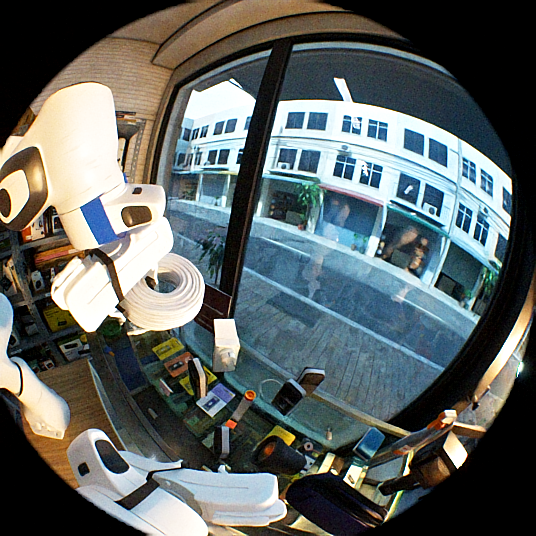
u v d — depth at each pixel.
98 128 0.072
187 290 0.304
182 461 0.138
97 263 0.155
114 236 0.136
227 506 0.051
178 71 0.717
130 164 1.084
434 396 0.329
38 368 0.505
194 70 0.630
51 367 0.634
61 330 0.738
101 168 0.101
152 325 0.251
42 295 0.559
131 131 0.759
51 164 0.055
